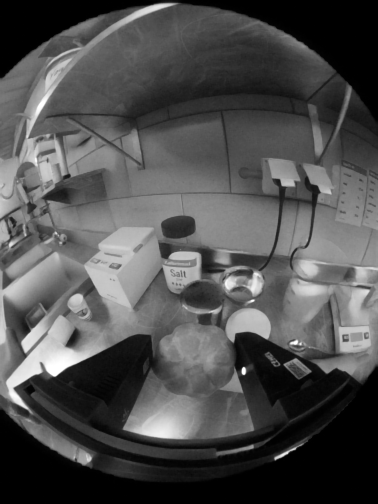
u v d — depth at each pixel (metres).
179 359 0.076
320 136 0.144
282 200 0.217
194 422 0.107
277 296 0.286
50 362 0.185
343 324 0.124
